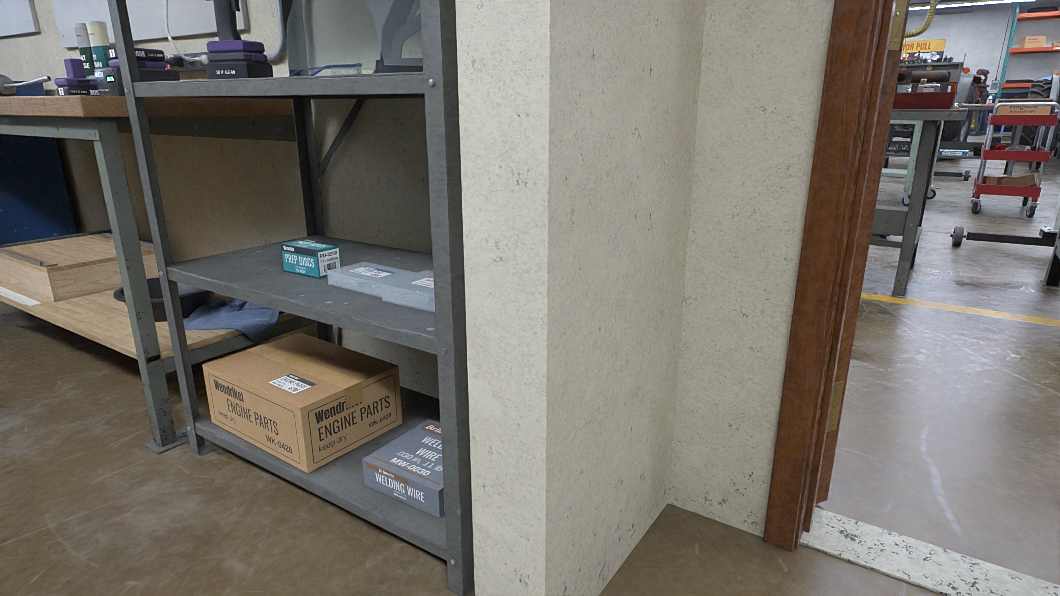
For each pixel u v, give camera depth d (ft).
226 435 5.010
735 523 4.363
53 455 5.287
